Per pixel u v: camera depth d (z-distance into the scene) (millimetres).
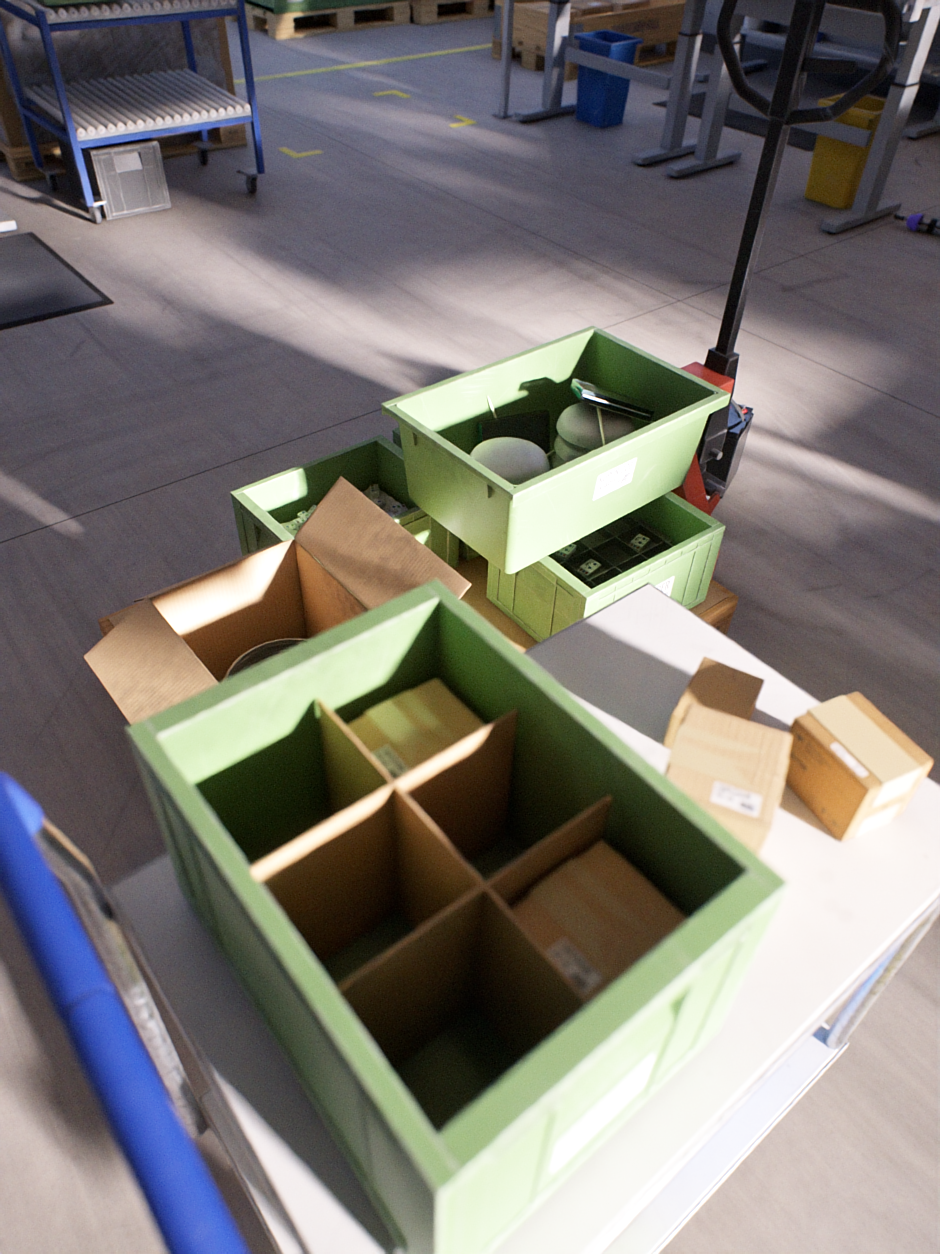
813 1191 1345
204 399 2962
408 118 5403
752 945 650
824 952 842
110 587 2272
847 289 3750
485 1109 505
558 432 1962
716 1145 1200
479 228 4153
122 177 3994
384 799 718
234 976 808
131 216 4114
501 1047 756
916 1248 1301
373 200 4377
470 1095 729
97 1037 511
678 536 2010
